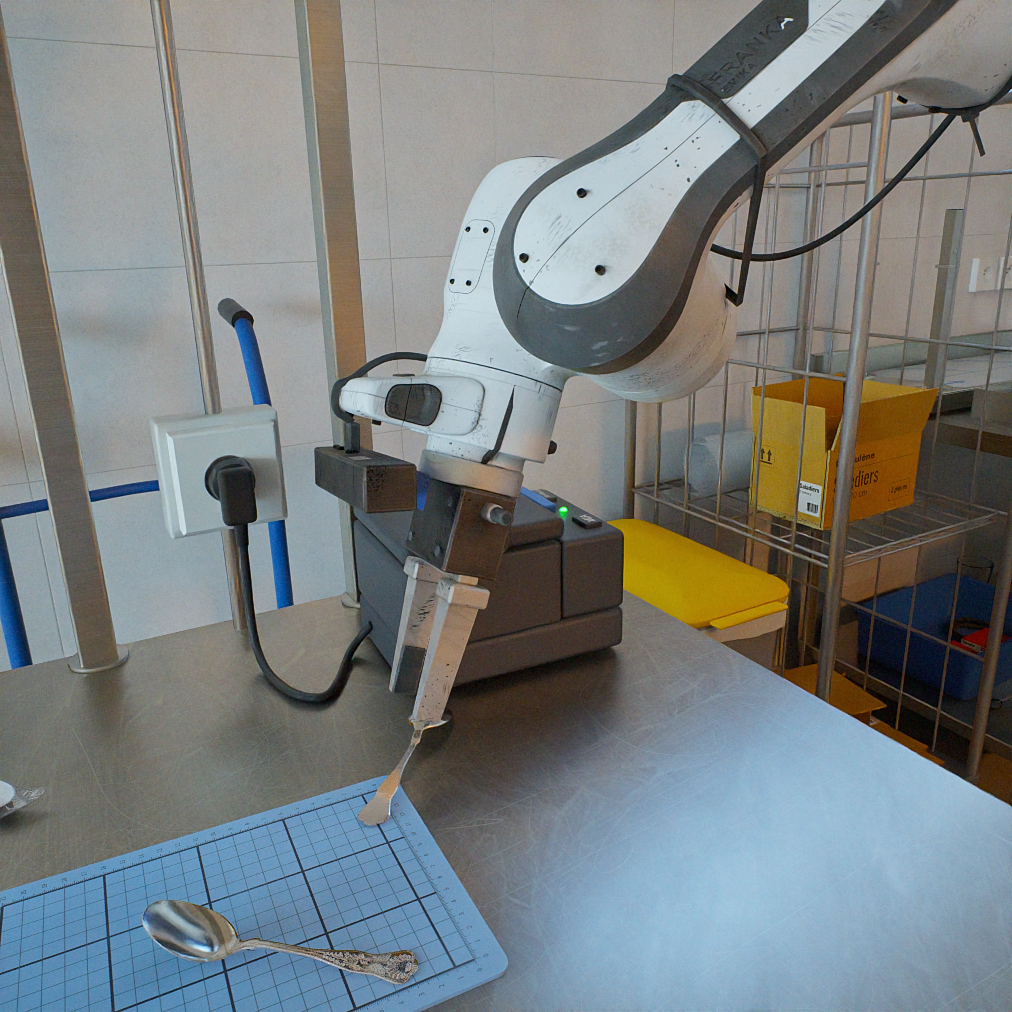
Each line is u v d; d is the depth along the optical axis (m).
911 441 1.569
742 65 0.378
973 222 2.180
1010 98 1.443
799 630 2.259
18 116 0.592
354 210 0.722
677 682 0.669
